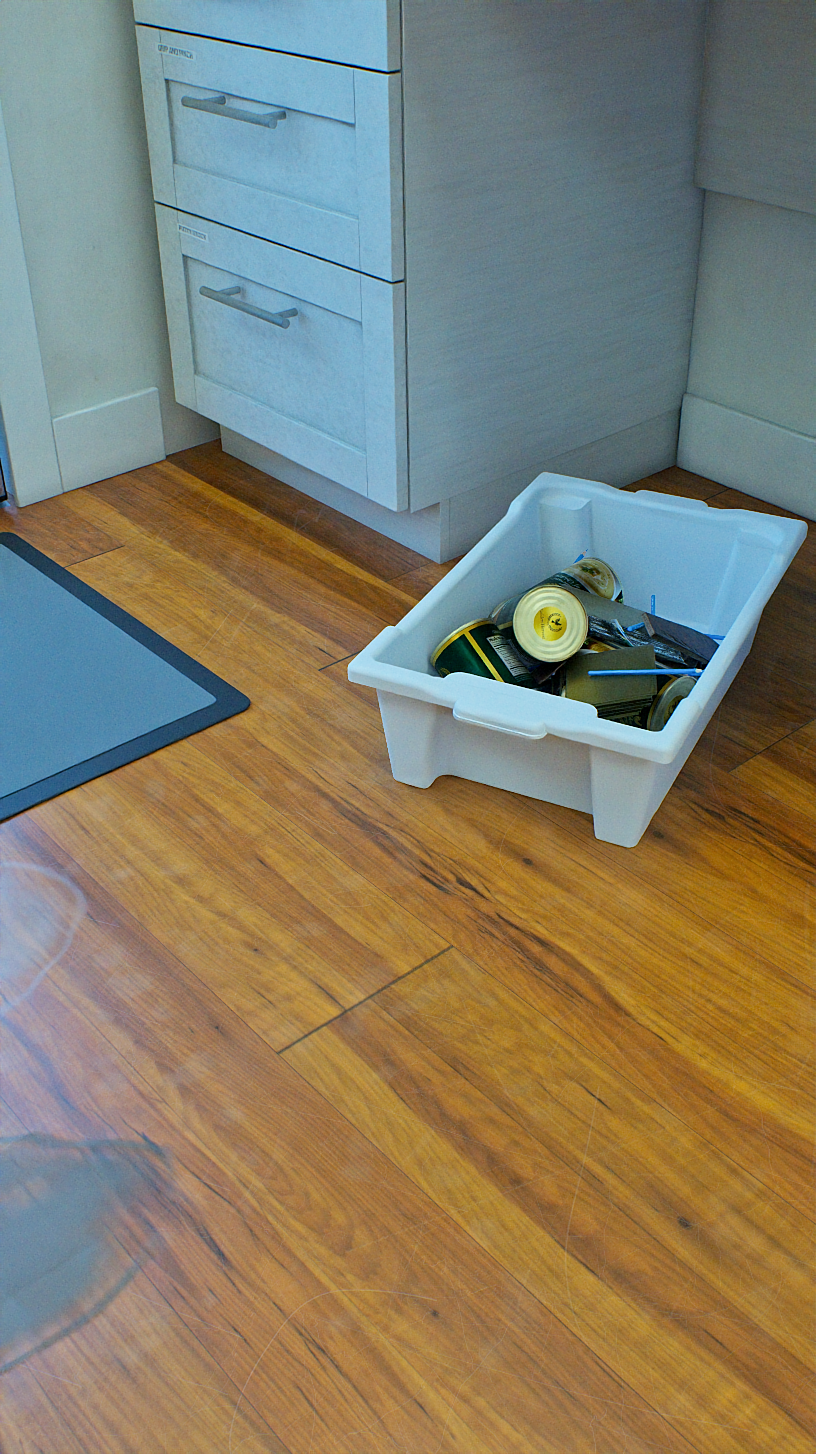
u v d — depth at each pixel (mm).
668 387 2021
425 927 1295
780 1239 1019
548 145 1681
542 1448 896
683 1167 1072
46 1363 949
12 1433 909
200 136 1804
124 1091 1142
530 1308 977
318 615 1763
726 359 1978
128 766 1508
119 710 1586
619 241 1829
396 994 1226
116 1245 1024
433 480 1791
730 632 1449
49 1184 1067
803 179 1746
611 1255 1010
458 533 1865
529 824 1416
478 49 1555
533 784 1439
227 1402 924
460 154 1600
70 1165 1083
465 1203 1049
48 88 1815
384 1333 963
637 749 1283
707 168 1847
